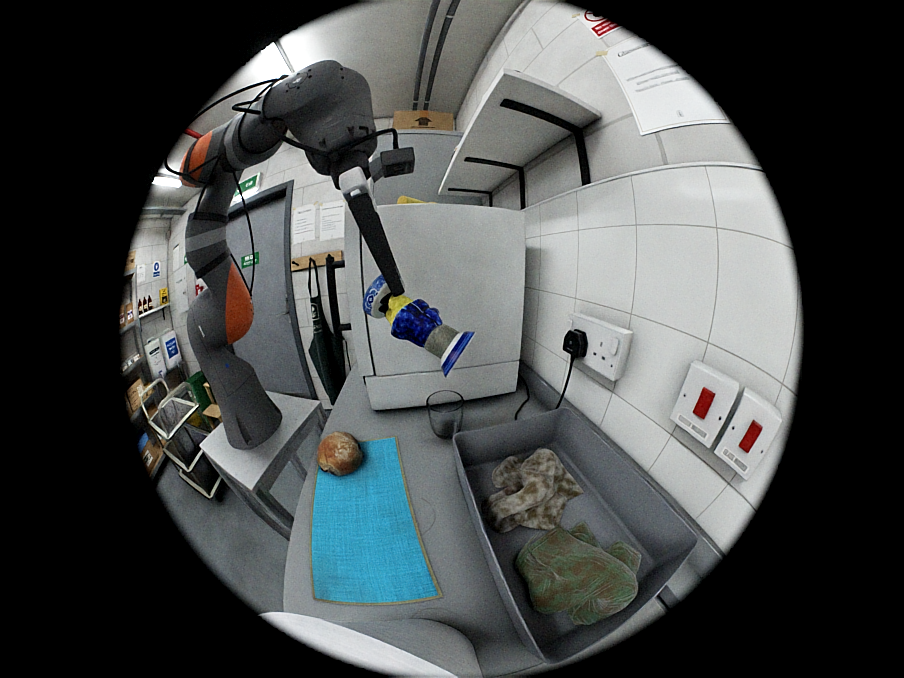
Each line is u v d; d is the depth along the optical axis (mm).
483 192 777
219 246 226
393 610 88
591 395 381
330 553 151
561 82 218
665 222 176
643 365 256
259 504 611
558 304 479
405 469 350
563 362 476
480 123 307
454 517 256
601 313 347
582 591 83
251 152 118
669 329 205
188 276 716
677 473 151
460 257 442
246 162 135
